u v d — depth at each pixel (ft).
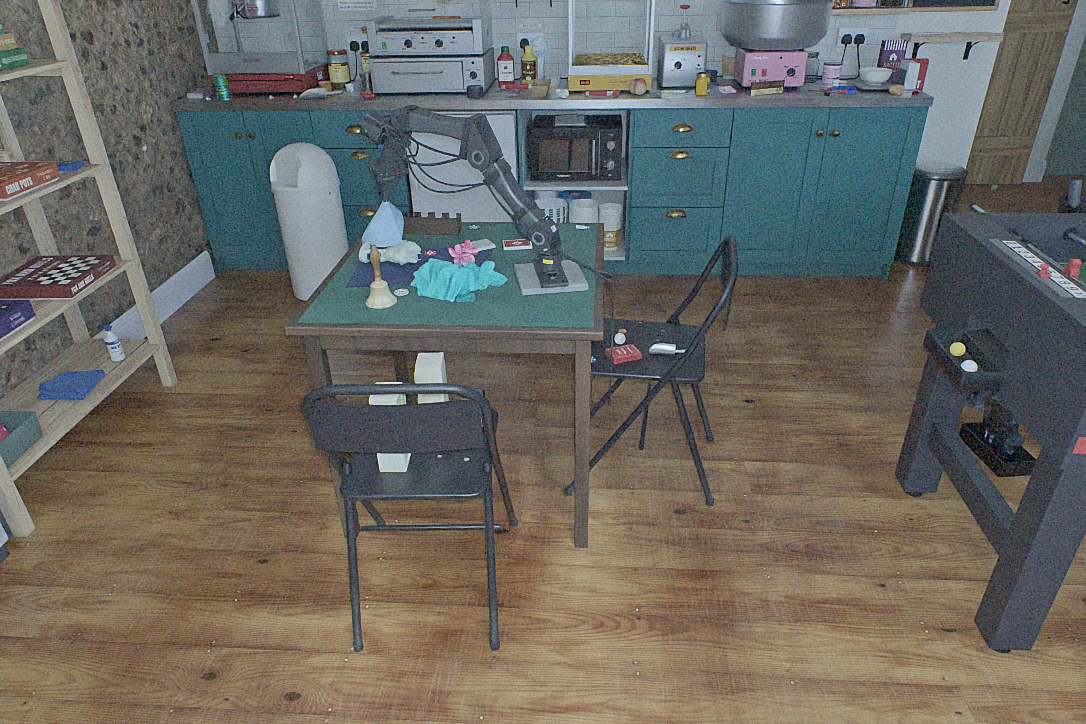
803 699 5.636
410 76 11.660
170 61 11.897
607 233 12.654
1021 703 5.569
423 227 7.778
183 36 12.262
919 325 10.979
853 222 11.919
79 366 9.096
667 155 11.590
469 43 11.459
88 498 7.890
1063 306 4.849
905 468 7.523
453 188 12.166
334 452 5.587
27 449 7.556
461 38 11.432
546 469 8.161
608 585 6.673
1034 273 5.293
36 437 7.677
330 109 11.557
